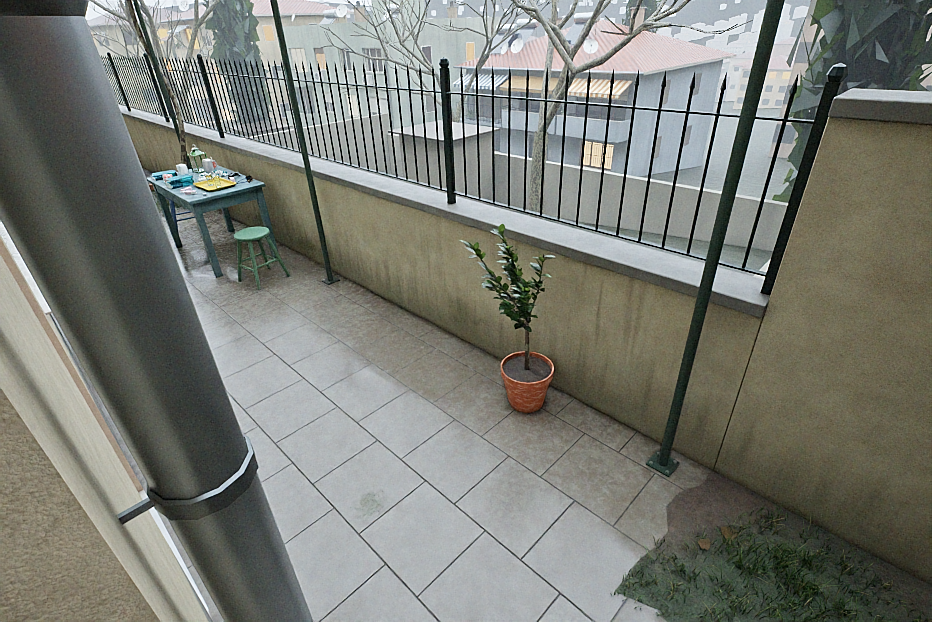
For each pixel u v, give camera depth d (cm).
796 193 173.9
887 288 159.5
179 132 567.7
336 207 398.7
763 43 145.9
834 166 156.8
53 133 32.1
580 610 183.4
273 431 272.1
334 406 288.3
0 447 27.5
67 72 31.9
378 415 280.1
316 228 439.8
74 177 33.6
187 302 43.9
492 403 285.2
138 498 124.0
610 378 260.2
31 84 30.6
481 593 190.3
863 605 180.8
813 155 166.1
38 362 56.5
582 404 281.5
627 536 208.8
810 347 183.3
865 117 145.4
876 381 172.2
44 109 31.4
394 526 217.4
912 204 147.1
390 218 349.1
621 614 181.6
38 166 32.4
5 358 33.8
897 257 154.5
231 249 505.3
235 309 394.7
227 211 538.6
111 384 41.5
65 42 31.5
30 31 29.9
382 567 201.1
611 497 226.1
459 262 312.8
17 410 27.8
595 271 239.8
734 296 194.6
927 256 149.3
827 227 164.6
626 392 256.1
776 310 186.7
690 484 230.7
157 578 56.3
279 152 461.1
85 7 33.6
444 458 250.4
